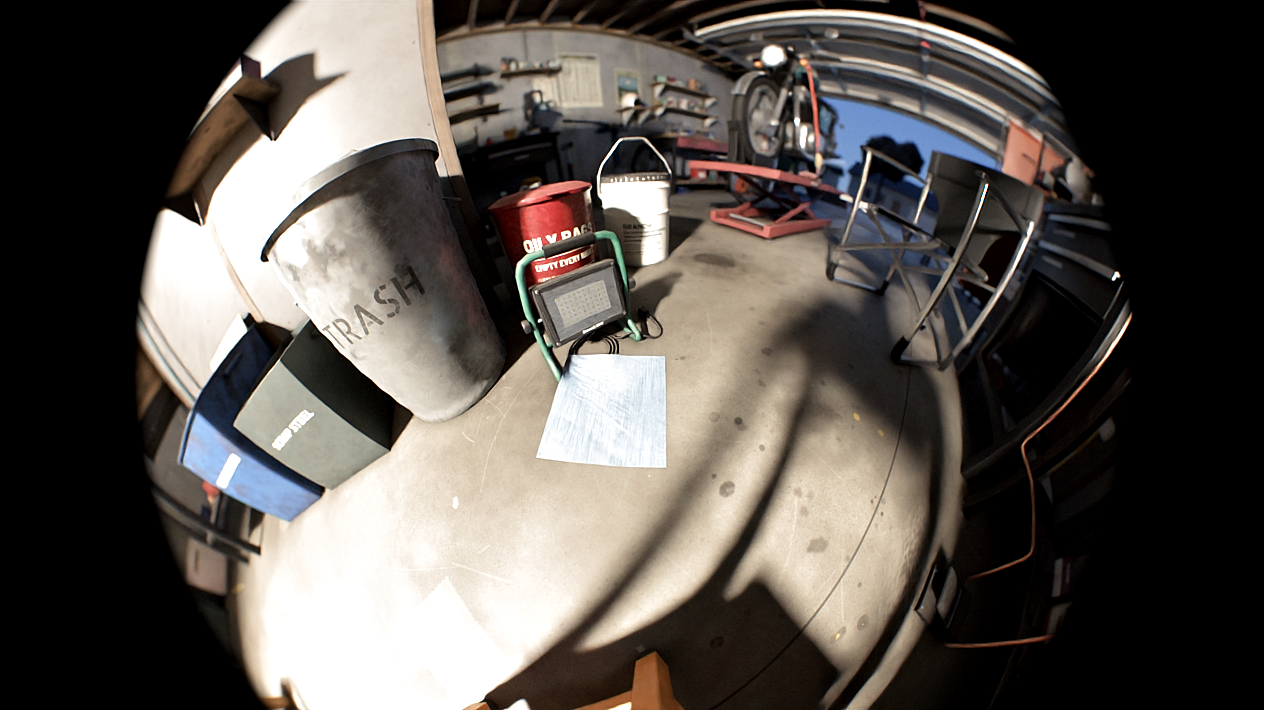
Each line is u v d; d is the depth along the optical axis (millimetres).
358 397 375
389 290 260
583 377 576
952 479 233
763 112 789
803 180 969
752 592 247
